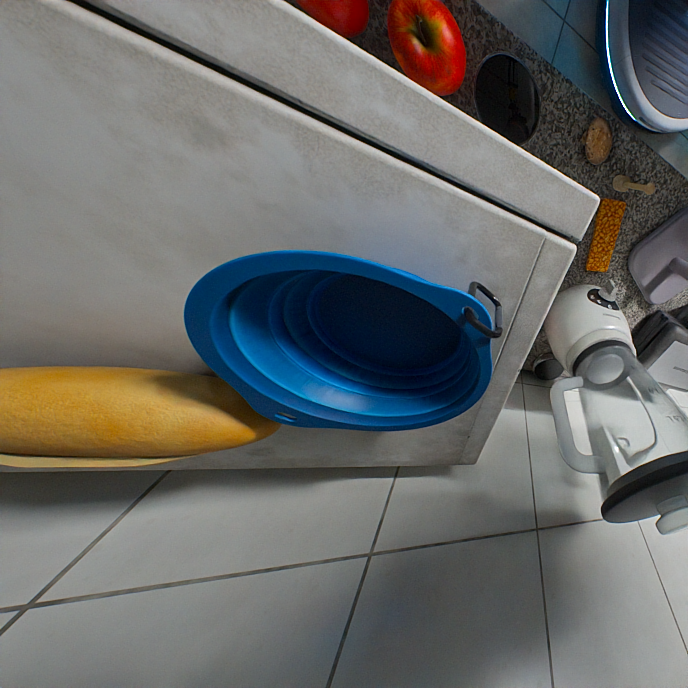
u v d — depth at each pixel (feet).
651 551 1.298
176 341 0.459
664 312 1.774
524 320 0.607
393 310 0.504
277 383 0.435
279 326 0.422
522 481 1.277
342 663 0.667
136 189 0.326
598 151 1.021
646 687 0.895
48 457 0.397
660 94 2.463
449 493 1.088
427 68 0.732
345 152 0.347
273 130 0.319
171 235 0.363
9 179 0.298
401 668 0.701
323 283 0.434
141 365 0.472
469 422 0.832
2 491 0.639
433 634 0.773
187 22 0.261
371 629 0.729
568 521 1.226
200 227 0.364
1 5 0.232
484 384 0.522
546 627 0.899
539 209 0.457
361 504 0.931
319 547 0.805
